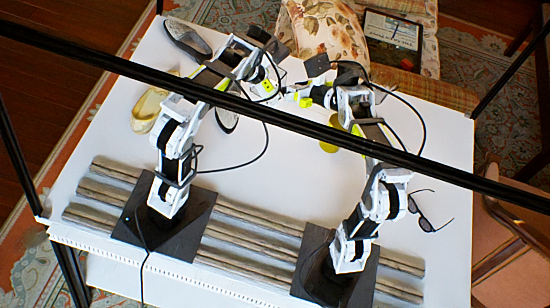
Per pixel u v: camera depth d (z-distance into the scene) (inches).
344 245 50.69
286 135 66.93
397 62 100.69
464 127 74.28
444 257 61.54
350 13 87.15
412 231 62.66
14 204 89.65
